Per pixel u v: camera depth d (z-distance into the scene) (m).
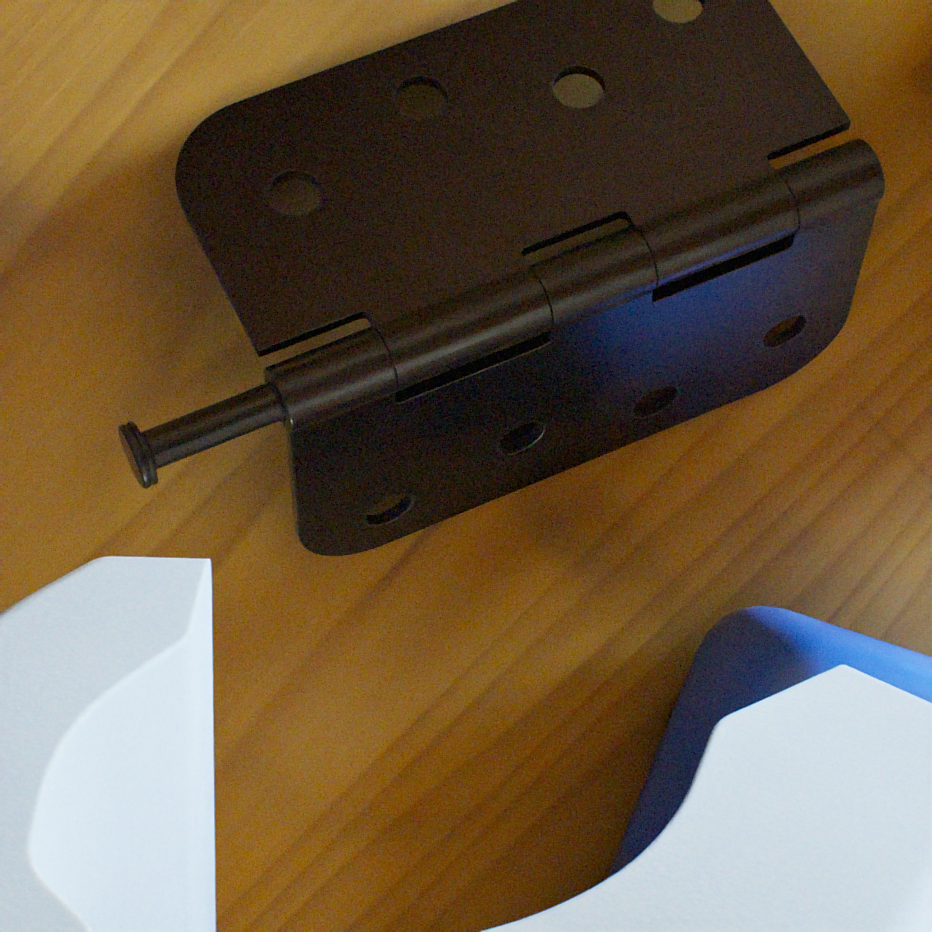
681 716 0.442
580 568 0.442
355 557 0.428
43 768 0.221
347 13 0.408
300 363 0.378
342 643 0.431
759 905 0.209
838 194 0.397
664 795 0.439
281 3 0.404
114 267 0.405
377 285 0.386
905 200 0.447
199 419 0.375
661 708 0.453
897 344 0.452
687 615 0.451
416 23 0.412
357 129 0.400
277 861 0.436
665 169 0.397
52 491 0.409
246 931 0.437
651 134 0.400
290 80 0.407
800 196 0.395
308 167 0.396
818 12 0.434
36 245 0.400
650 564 0.446
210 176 0.395
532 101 0.403
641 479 0.442
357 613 0.431
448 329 0.382
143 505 0.415
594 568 0.443
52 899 0.205
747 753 0.235
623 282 0.389
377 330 0.382
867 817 0.226
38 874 0.208
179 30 0.400
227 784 0.430
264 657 0.427
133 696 0.240
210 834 0.287
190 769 0.257
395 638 0.434
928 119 0.445
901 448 0.457
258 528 0.422
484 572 0.437
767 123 0.402
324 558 0.427
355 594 0.430
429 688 0.438
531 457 0.424
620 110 0.403
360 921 0.444
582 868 0.455
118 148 0.401
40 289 0.402
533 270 0.387
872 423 0.454
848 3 0.435
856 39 0.437
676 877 0.212
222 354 0.413
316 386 0.377
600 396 0.417
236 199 0.393
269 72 0.406
